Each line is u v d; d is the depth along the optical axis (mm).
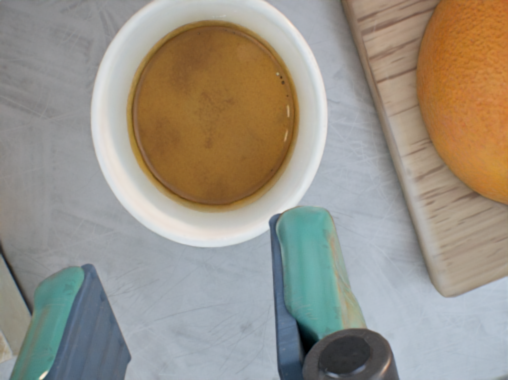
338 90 299
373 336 143
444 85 263
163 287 305
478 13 256
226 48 264
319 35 297
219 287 305
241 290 305
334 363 140
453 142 268
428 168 283
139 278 305
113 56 236
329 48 297
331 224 177
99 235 303
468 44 256
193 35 263
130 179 248
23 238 303
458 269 287
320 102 237
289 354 147
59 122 299
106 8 296
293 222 176
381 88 282
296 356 146
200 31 263
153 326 306
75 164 301
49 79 298
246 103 265
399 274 305
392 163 301
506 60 249
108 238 303
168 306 306
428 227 286
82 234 303
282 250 172
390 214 303
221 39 264
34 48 297
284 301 159
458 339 307
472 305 306
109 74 237
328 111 299
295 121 264
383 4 278
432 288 306
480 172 267
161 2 234
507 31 249
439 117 268
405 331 307
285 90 265
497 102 252
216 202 268
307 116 249
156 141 266
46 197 302
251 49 264
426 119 277
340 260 179
